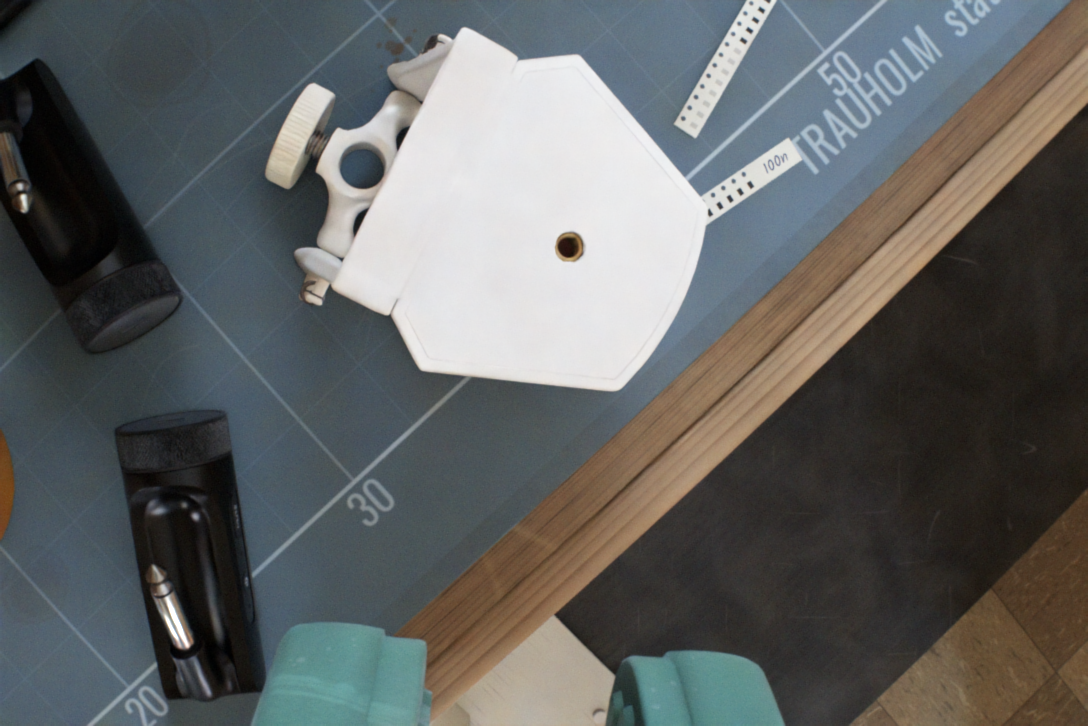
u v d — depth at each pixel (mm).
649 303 220
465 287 212
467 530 285
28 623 278
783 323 292
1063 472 1242
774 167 285
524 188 212
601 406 286
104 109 272
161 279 254
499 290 214
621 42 281
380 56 277
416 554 285
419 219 209
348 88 277
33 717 279
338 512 282
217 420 257
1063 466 1243
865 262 295
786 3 284
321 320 279
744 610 1220
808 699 1233
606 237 217
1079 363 1237
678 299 221
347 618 284
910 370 1220
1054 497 1244
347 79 277
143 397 277
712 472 1208
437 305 211
